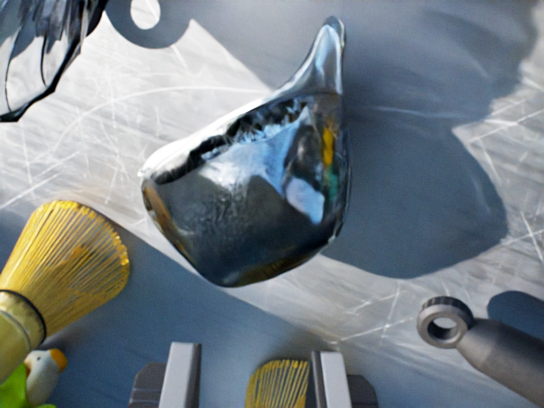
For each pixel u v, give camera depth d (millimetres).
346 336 359
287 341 372
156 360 410
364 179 314
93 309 372
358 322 352
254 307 368
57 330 346
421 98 288
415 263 326
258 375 391
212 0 295
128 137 341
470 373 346
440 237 316
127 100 331
